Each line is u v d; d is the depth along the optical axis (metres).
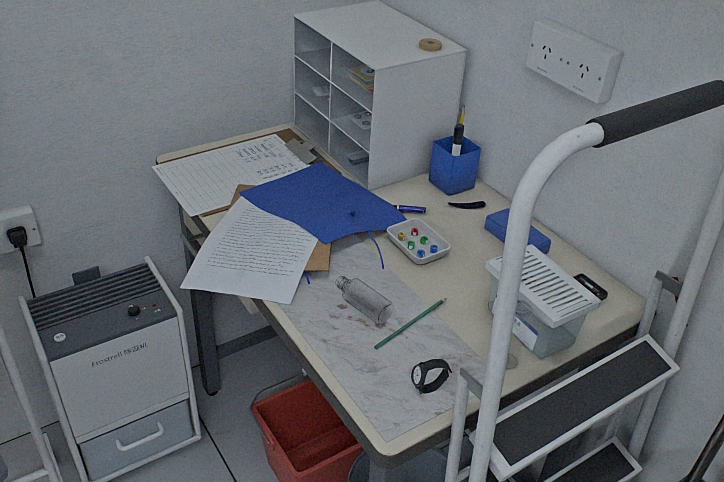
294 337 1.090
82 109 1.420
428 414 0.982
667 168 1.094
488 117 1.420
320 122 1.651
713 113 1.000
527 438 0.969
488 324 1.136
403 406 0.991
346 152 1.441
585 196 1.260
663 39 1.032
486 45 1.360
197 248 1.616
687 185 1.073
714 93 0.798
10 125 1.357
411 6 1.524
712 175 1.031
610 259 1.254
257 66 1.593
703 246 1.003
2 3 1.232
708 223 0.984
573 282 1.075
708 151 1.025
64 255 1.583
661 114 0.753
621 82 1.119
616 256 1.240
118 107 1.461
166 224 1.693
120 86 1.438
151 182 1.605
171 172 1.444
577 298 1.064
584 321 1.153
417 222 1.328
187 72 1.505
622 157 1.163
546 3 1.201
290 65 1.641
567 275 1.088
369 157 1.382
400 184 1.459
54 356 1.374
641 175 1.141
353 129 1.447
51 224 1.522
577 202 1.281
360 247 1.279
